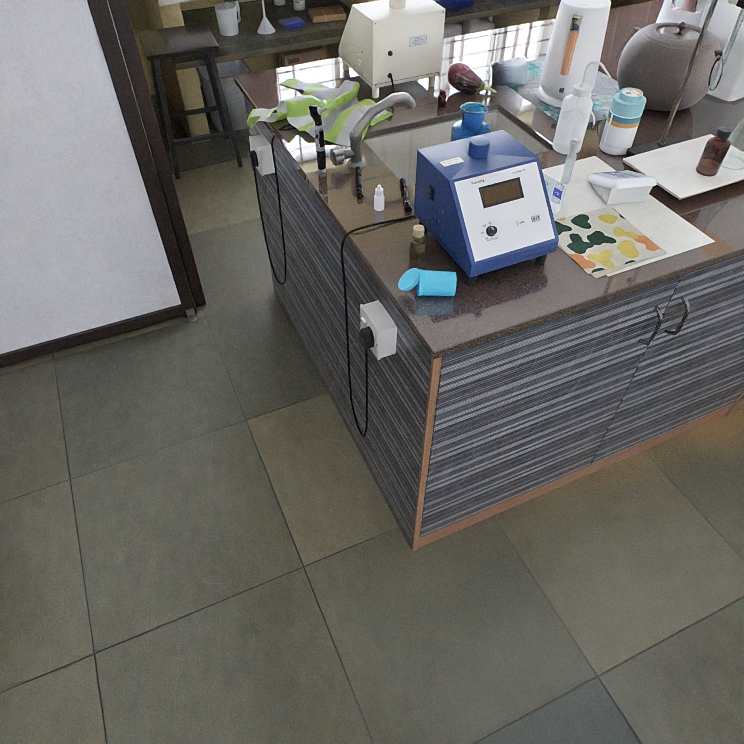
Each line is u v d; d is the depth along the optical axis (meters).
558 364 1.411
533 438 1.629
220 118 3.435
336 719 1.523
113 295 2.328
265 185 2.129
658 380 1.706
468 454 1.536
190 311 2.506
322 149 1.509
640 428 1.899
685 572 1.774
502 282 1.262
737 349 1.787
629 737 1.493
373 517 1.899
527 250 1.233
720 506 1.918
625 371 1.581
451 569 1.784
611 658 1.616
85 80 1.793
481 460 1.591
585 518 1.893
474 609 1.705
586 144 1.650
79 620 1.691
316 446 2.081
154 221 2.189
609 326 1.388
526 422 1.547
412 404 1.398
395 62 1.784
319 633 1.664
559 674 1.590
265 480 1.992
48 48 1.702
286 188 1.864
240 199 3.117
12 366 2.341
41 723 1.521
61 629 1.675
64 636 1.662
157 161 2.074
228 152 3.442
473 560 1.802
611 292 1.240
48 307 2.249
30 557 1.817
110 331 2.417
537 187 1.230
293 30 3.473
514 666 1.604
